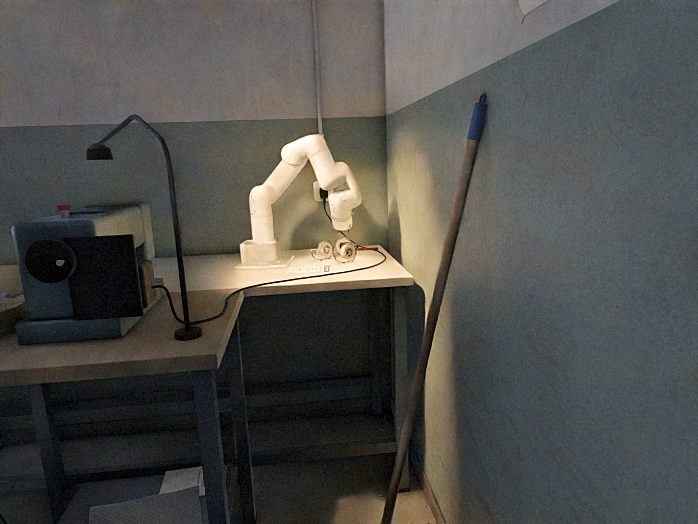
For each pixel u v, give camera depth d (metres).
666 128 0.531
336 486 1.806
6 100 1.886
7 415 2.081
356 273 1.650
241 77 1.970
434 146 1.394
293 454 1.685
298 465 1.939
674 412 0.545
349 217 1.815
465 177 1.031
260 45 1.954
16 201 1.964
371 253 1.990
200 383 1.025
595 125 0.654
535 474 0.892
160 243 2.065
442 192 1.346
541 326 0.835
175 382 2.198
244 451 1.569
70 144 1.945
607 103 0.626
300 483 1.830
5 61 1.858
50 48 1.867
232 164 2.035
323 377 2.279
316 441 2.101
